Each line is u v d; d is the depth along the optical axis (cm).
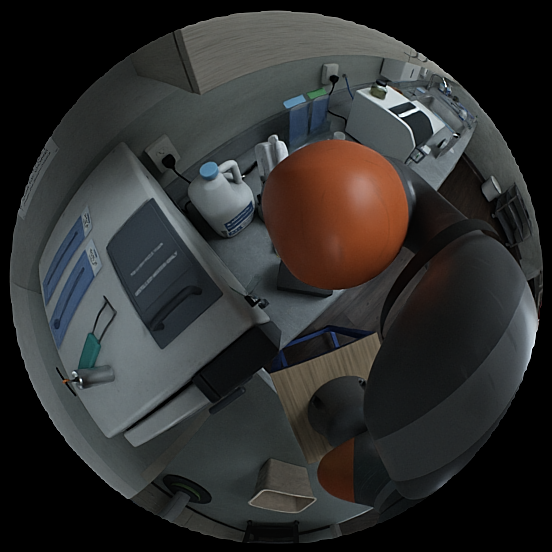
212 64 13.3
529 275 127.7
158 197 31.6
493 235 162.9
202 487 129.7
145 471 34.1
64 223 31.5
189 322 26.9
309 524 111.6
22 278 25.0
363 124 67.0
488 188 153.6
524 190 65.6
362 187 12.6
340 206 12.7
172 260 27.9
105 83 14.2
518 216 117.5
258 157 35.3
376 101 52.8
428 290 8.2
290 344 141.5
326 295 63.5
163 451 50.9
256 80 49.2
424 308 7.6
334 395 60.2
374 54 19.2
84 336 27.5
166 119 43.4
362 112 61.8
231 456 139.3
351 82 71.5
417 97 88.1
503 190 134.7
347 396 56.8
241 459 138.7
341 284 15.6
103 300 28.4
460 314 5.8
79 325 27.8
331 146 14.2
